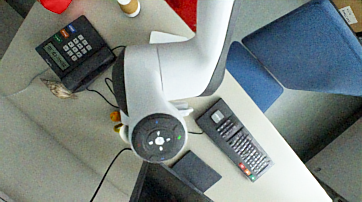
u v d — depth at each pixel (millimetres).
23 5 1086
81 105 549
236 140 565
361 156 1034
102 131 578
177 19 476
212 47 167
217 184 650
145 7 465
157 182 407
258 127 578
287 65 612
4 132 459
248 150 580
